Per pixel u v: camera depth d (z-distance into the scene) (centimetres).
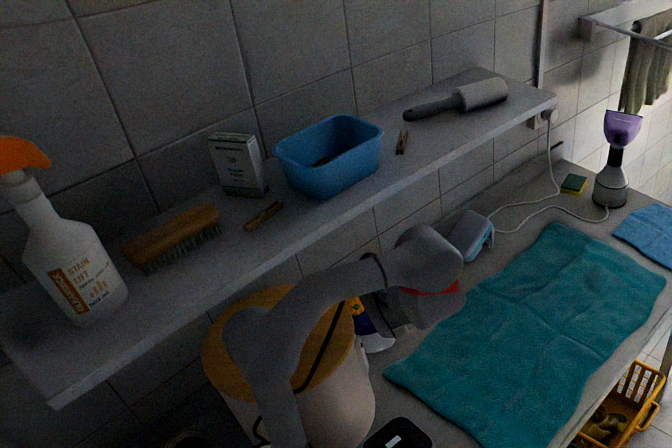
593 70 172.6
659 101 232.9
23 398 62.7
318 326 85.9
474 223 134.3
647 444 204.2
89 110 57.8
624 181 157.9
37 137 54.0
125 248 61.0
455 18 111.0
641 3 175.7
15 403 62.1
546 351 118.5
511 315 124.4
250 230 72.4
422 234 67.6
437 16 106.3
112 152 62.4
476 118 105.4
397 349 112.8
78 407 70.0
